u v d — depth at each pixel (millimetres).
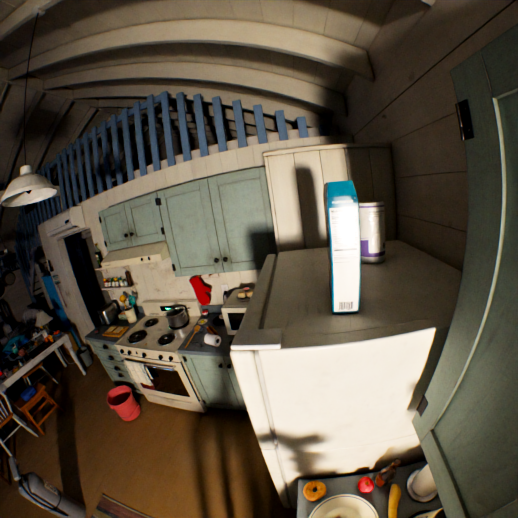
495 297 176
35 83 1418
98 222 2031
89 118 2912
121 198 1898
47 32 616
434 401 287
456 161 466
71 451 1127
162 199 1506
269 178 1062
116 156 2135
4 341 2438
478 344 203
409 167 779
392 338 344
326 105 1426
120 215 1603
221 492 1018
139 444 1402
